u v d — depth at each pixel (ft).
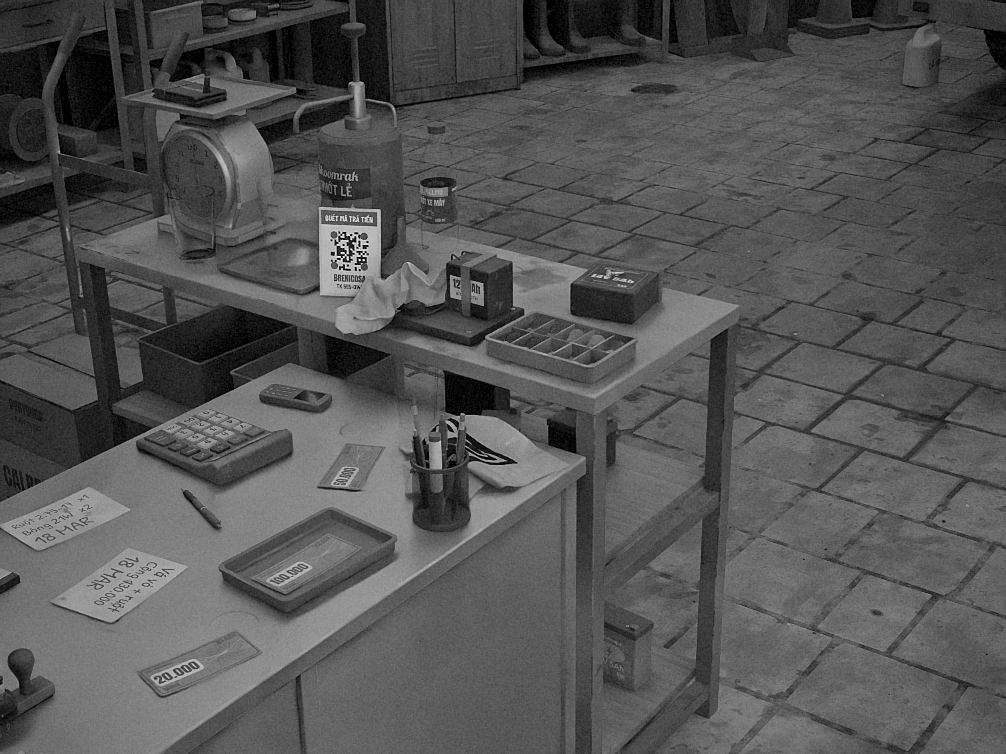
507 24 23.891
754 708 9.665
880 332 15.176
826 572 11.119
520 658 7.592
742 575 11.102
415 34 23.224
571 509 7.588
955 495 12.131
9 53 19.832
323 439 7.705
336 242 8.596
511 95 24.132
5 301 16.331
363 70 24.154
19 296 16.459
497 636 7.358
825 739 9.374
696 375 14.304
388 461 7.476
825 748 9.295
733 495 12.191
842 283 16.433
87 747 5.491
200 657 5.987
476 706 7.356
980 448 12.863
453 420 7.534
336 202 9.262
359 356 10.096
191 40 20.231
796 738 9.387
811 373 14.303
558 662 7.927
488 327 8.099
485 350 7.964
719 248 17.490
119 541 6.815
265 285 8.882
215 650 6.027
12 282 16.865
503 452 7.532
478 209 18.926
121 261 9.332
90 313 9.724
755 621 10.555
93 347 9.836
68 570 6.597
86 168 11.167
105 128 21.396
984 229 17.938
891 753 9.242
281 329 10.466
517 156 21.015
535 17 25.321
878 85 24.336
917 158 20.616
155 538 6.834
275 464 7.466
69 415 10.671
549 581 7.643
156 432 7.662
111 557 6.691
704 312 8.394
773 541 11.544
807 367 14.429
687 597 10.850
